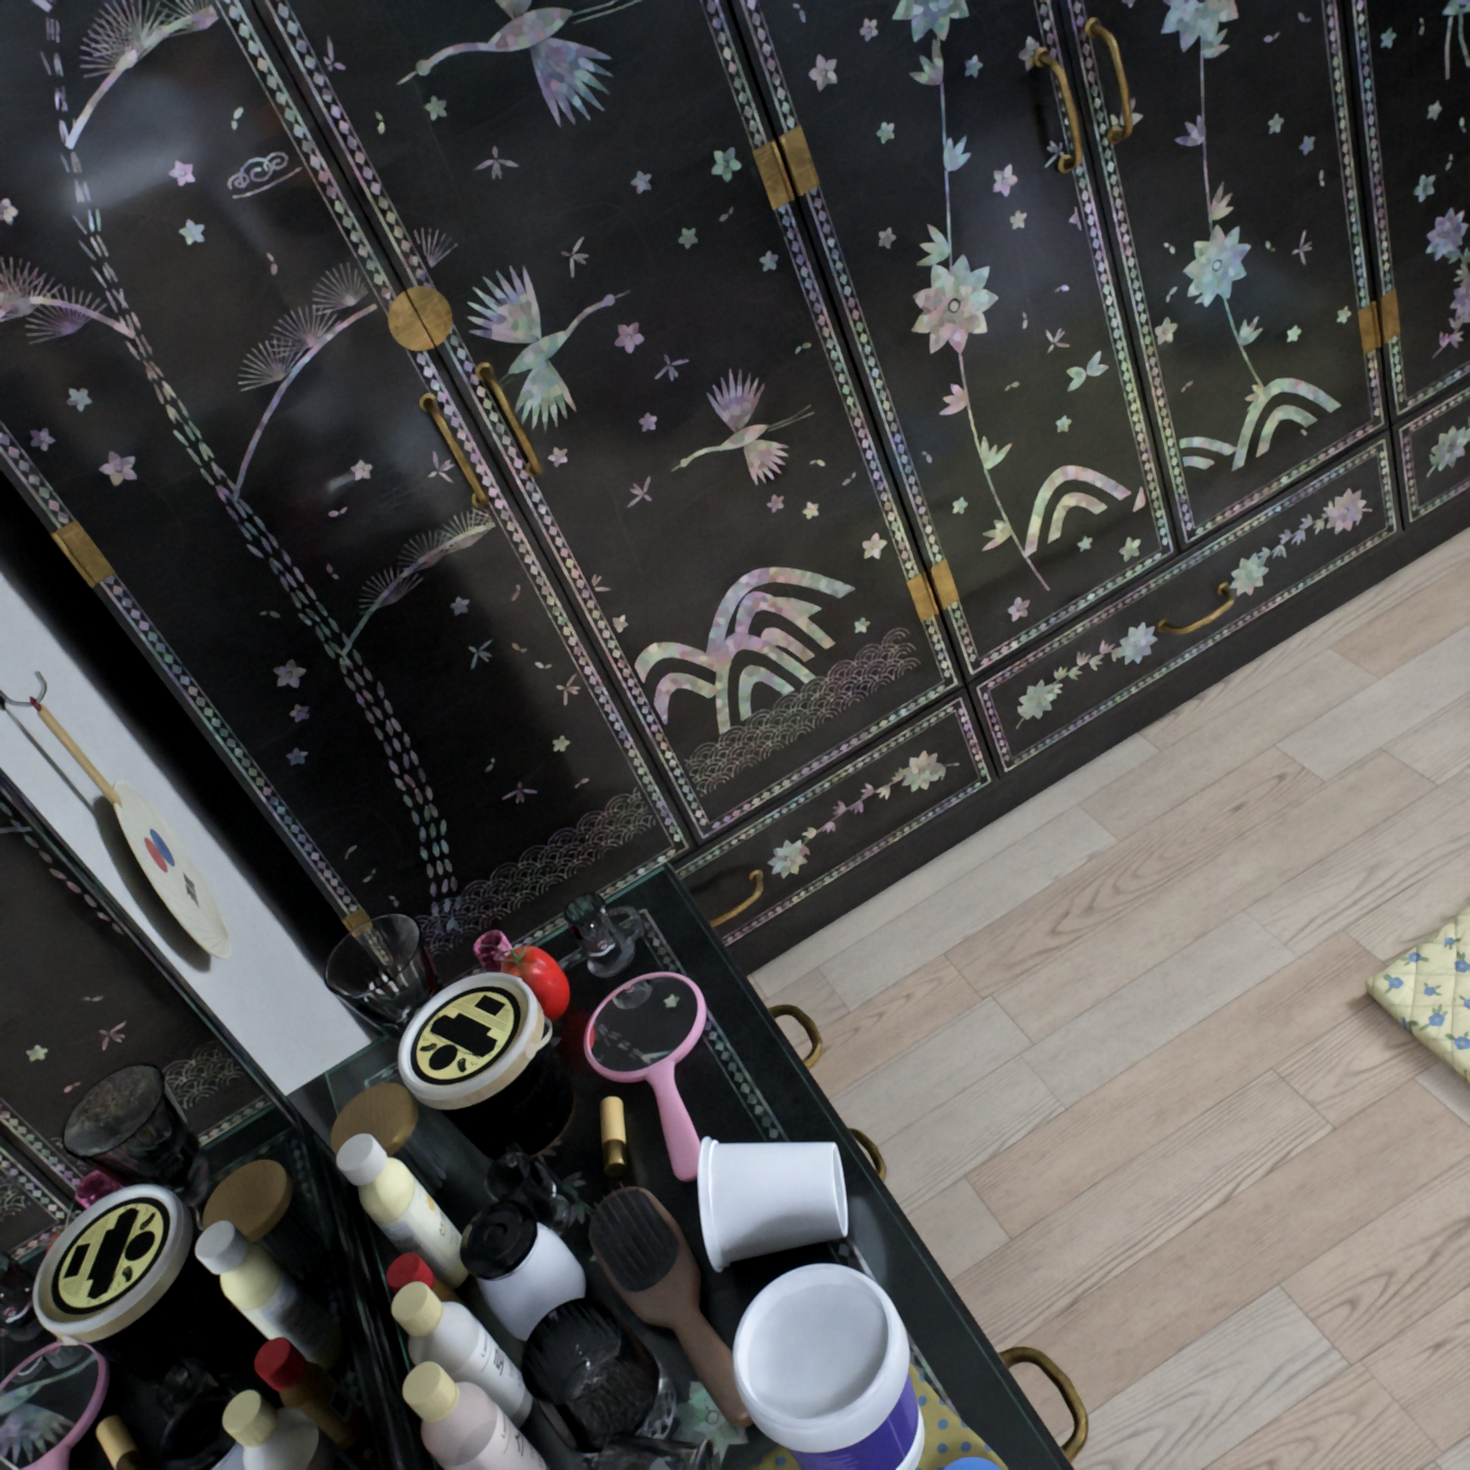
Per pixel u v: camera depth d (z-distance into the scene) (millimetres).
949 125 1879
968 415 2073
